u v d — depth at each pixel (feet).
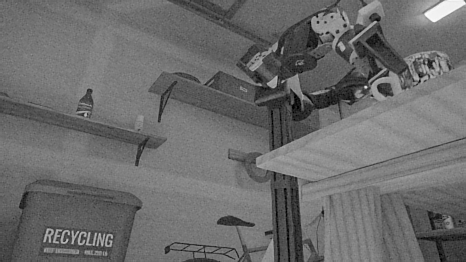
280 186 3.041
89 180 6.513
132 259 6.398
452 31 9.035
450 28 8.931
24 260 4.037
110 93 7.513
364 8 1.847
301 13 8.531
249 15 8.626
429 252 9.471
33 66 6.753
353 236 1.737
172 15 8.663
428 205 2.738
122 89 7.730
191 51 9.497
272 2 8.213
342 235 1.797
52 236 4.267
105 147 6.958
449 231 8.043
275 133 3.322
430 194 2.416
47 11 7.410
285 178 3.085
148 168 7.332
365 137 1.513
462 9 8.319
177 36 9.404
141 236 6.667
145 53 8.525
